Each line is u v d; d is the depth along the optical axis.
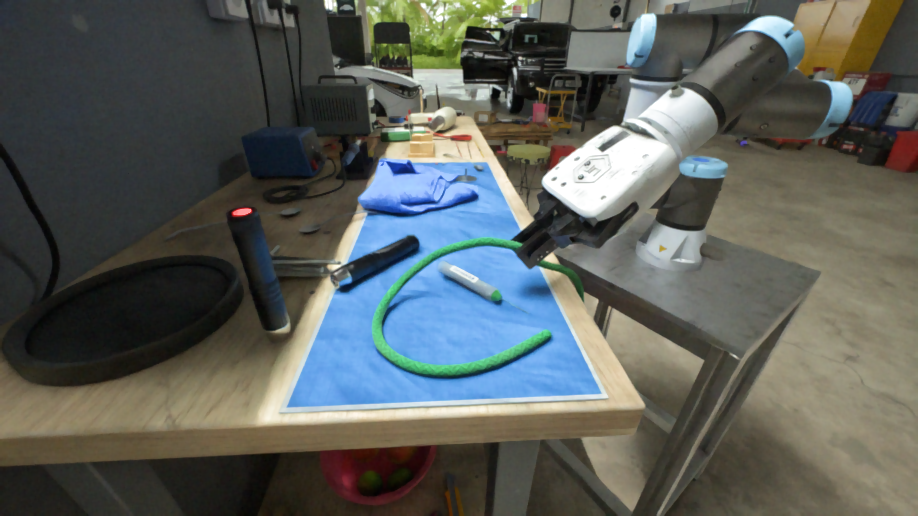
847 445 1.138
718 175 0.629
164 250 0.490
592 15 13.350
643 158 0.329
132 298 0.367
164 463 0.573
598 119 7.006
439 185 0.659
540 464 1.079
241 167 0.818
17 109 0.382
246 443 0.271
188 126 0.645
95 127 0.469
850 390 1.327
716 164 0.634
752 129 0.413
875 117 4.550
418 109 4.995
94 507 0.383
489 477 0.449
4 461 0.265
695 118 0.330
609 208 0.326
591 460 1.091
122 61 0.512
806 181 3.569
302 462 0.836
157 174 0.571
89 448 0.263
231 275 0.401
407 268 0.450
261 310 0.314
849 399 1.292
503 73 7.963
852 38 4.684
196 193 0.663
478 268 0.451
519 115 7.413
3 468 0.363
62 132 0.427
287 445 0.274
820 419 1.219
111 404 0.275
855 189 3.360
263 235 0.292
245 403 0.276
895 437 1.163
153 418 0.264
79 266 0.444
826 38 5.018
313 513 0.743
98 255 0.469
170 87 0.603
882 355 1.484
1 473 0.361
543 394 0.284
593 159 0.366
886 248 2.320
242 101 0.828
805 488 1.024
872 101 4.579
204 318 0.332
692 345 0.578
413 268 0.386
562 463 0.962
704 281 0.674
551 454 0.993
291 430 0.266
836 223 2.666
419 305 0.384
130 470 0.394
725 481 1.039
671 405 1.265
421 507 0.754
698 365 1.430
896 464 1.086
